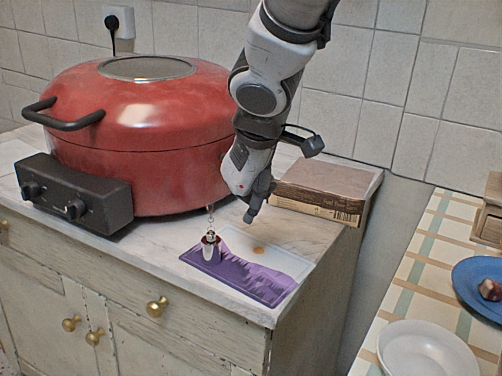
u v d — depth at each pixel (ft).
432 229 2.776
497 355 1.932
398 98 3.149
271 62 1.408
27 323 3.753
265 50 1.377
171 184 2.483
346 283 3.741
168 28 3.895
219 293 2.163
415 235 2.710
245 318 2.242
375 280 3.918
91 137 2.329
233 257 2.387
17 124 5.696
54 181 2.403
